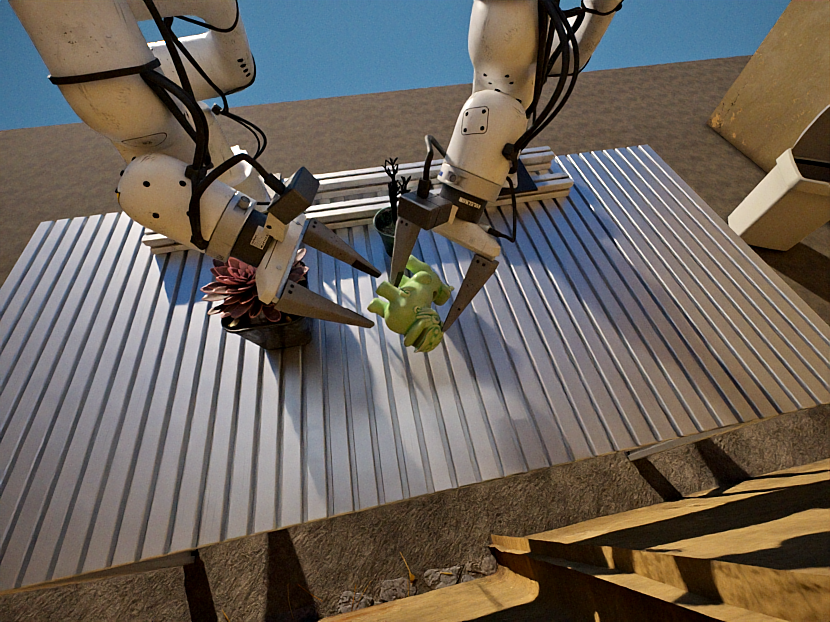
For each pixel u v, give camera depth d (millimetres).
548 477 1126
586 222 756
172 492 466
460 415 534
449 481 472
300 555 1015
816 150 1471
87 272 683
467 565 997
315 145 2219
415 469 480
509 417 529
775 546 325
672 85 2644
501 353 579
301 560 1008
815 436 1193
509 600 679
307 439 504
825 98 1711
